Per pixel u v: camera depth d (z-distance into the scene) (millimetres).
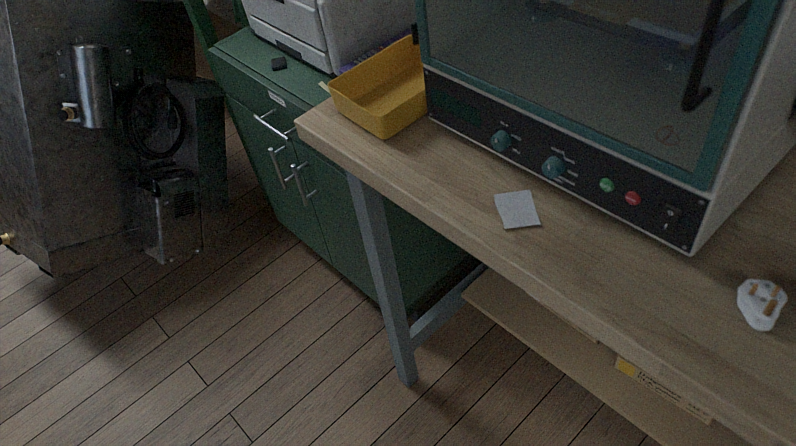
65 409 1671
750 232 668
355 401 1568
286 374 1650
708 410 572
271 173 1691
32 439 1623
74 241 1636
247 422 1570
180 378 1687
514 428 1464
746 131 523
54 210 1570
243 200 2153
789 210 681
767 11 432
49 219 1566
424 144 844
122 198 1713
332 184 1385
